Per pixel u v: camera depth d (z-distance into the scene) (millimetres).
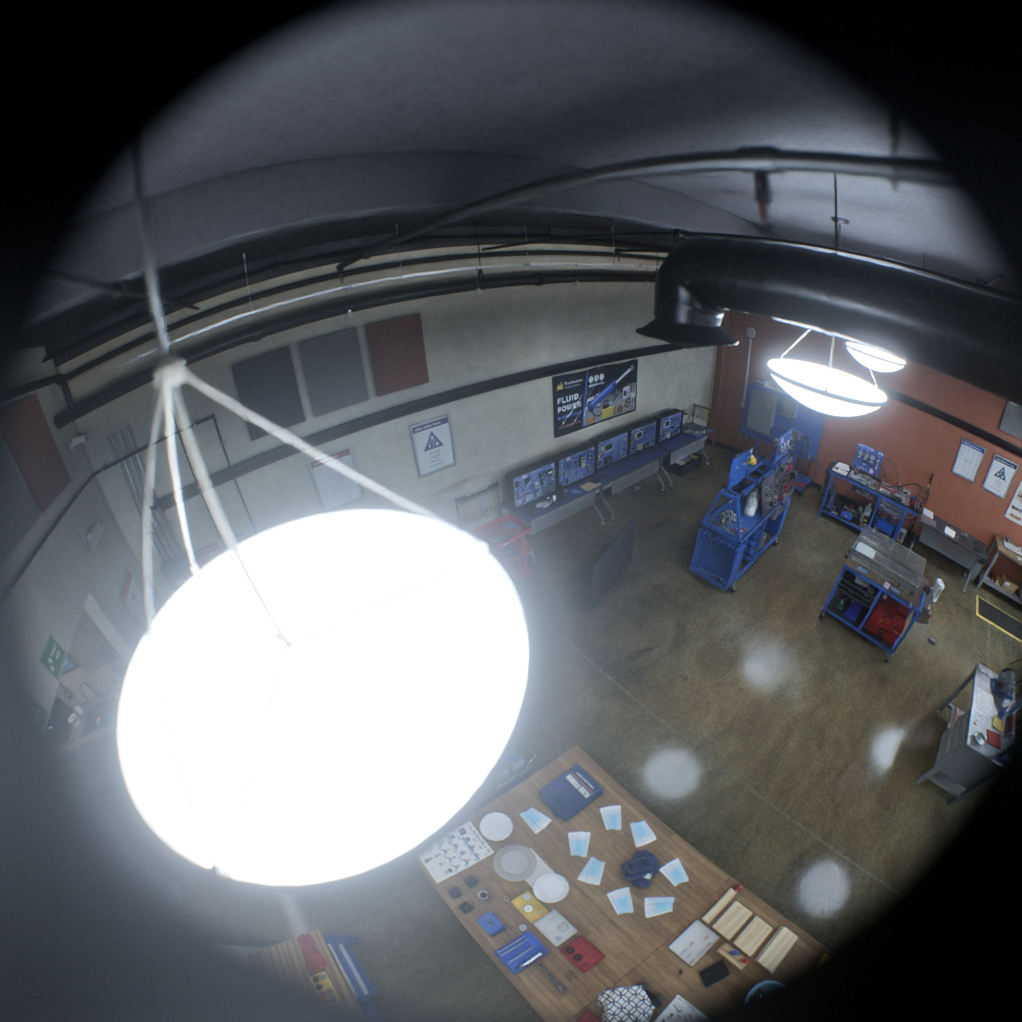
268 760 465
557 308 4946
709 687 3774
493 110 822
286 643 657
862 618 3923
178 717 493
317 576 847
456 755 506
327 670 630
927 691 2898
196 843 310
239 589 806
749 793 2685
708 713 3512
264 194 889
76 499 1902
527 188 843
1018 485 3198
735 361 7473
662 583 5186
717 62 449
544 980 1147
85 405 1853
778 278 1230
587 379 5784
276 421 3428
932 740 2387
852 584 3798
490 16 356
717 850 2293
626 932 1373
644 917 1443
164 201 672
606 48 466
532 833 2028
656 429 6824
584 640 4506
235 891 1790
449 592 797
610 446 6237
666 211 1974
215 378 2896
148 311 2179
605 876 1725
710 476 7495
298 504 3952
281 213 965
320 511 4150
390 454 4429
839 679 3468
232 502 3451
